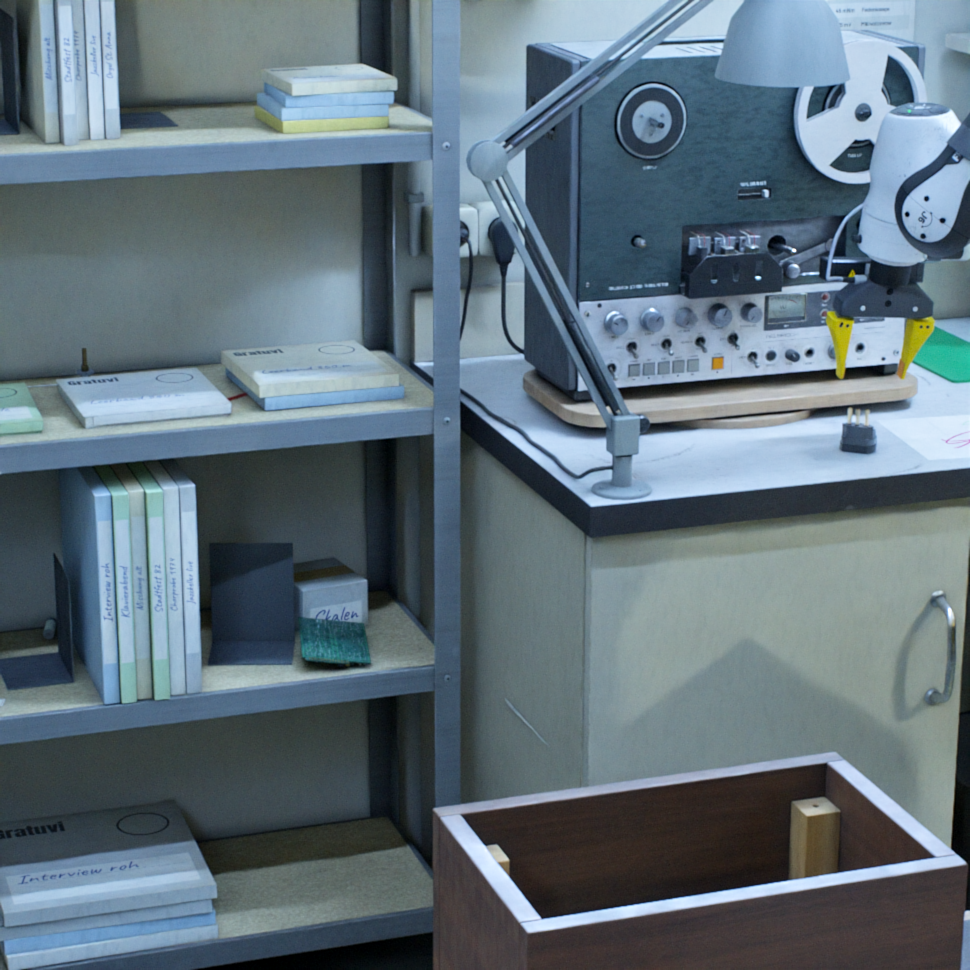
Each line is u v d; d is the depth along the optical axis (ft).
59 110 9.788
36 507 11.080
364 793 12.010
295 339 11.246
